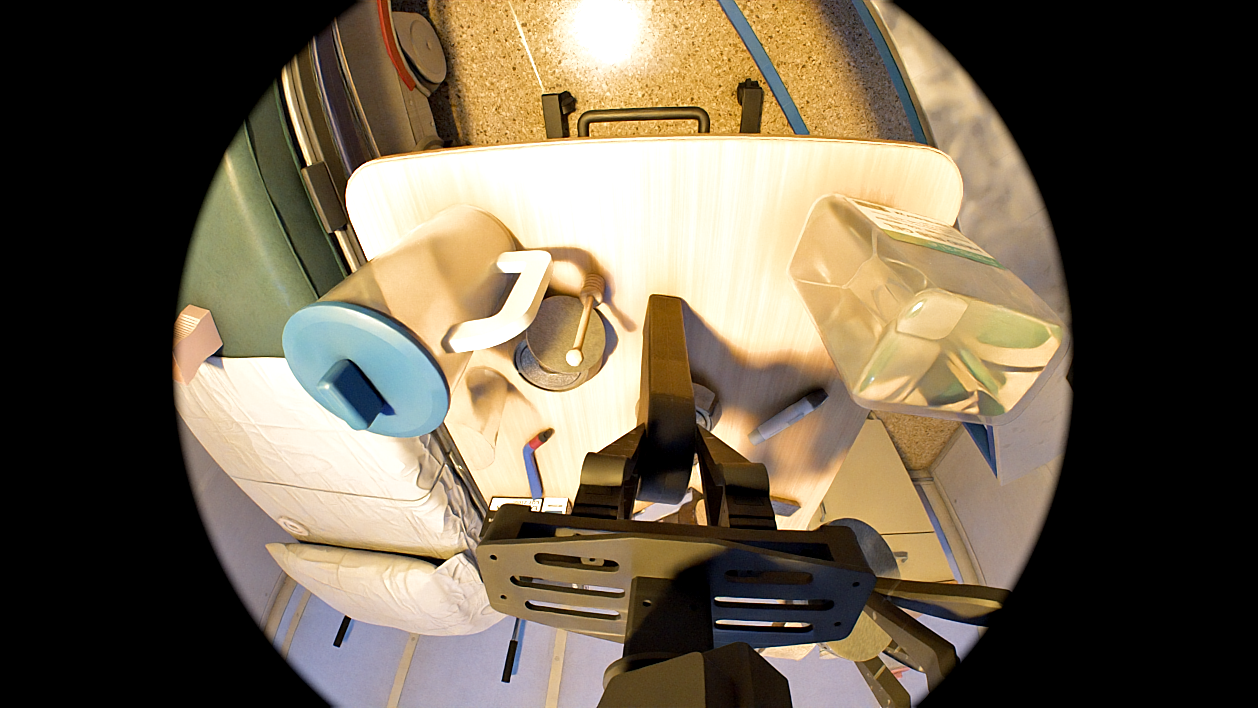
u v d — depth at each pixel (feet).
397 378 0.655
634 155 0.914
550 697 4.033
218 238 1.445
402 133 2.471
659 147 0.899
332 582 3.217
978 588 0.465
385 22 2.054
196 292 1.647
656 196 0.974
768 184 0.934
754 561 0.427
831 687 3.907
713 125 3.173
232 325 1.777
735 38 2.740
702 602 0.421
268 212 1.464
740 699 0.272
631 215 1.009
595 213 1.012
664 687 0.277
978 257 0.655
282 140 1.473
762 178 0.926
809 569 0.423
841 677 3.974
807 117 3.059
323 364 0.646
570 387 1.275
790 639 0.478
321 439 2.319
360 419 0.637
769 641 0.483
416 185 0.985
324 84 1.418
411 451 2.552
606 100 3.104
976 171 0.964
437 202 1.014
